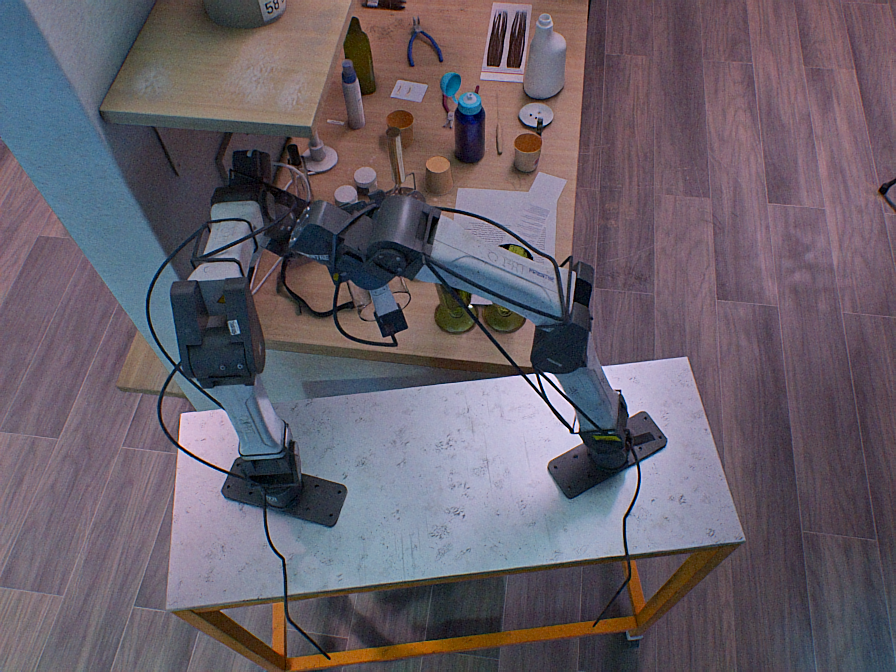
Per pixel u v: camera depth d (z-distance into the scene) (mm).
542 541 1187
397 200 844
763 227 2659
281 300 1467
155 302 1321
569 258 899
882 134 2872
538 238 1525
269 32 1030
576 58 1804
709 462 1246
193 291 894
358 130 1701
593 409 1078
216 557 1189
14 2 810
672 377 1330
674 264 2588
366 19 1903
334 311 933
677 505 1211
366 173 1574
